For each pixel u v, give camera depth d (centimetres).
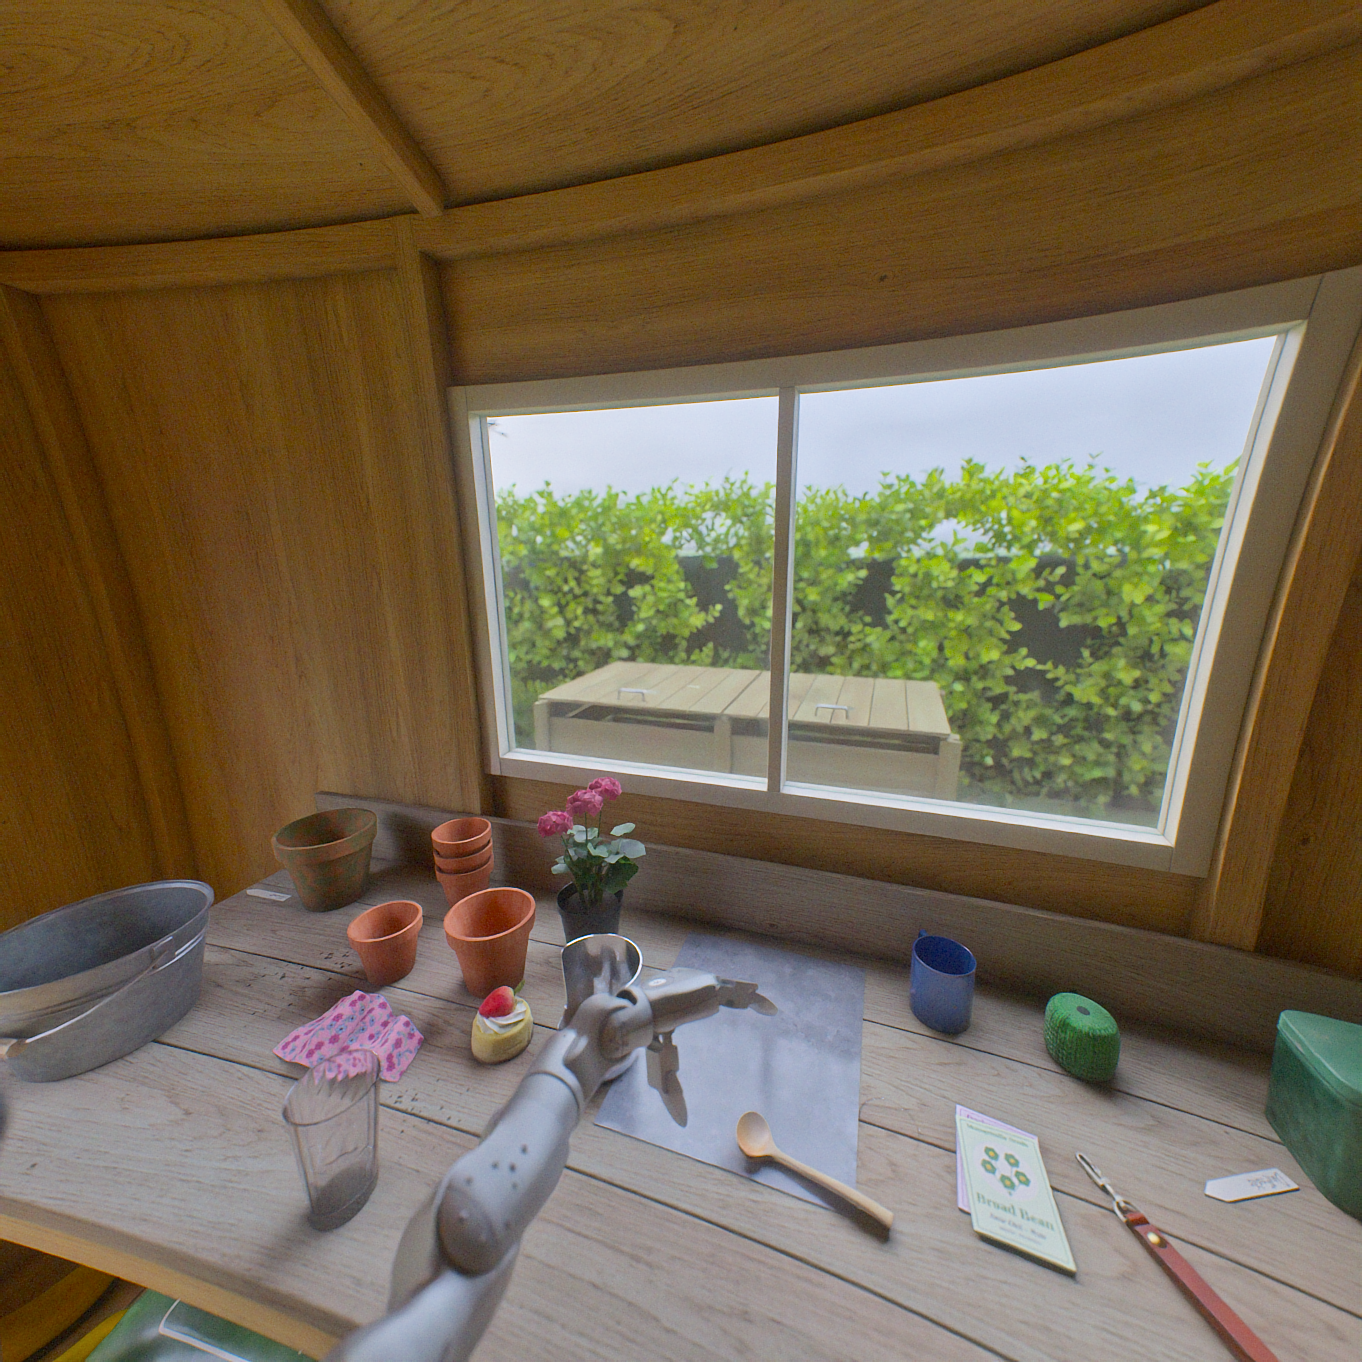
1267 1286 60.0
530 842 114.8
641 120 79.4
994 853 93.7
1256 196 70.1
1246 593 75.2
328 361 111.8
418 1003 88.8
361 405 111.7
